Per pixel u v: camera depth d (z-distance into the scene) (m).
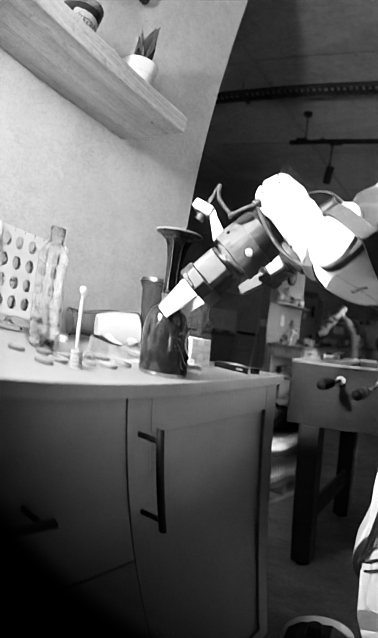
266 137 4.664
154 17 1.075
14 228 0.577
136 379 0.510
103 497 0.389
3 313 0.542
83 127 0.878
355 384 1.541
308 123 4.290
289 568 1.324
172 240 0.654
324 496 1.686
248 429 0.836
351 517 2.002
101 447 0.410
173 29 1.179
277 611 0.975
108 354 0.655
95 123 0.919
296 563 1.379
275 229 0.687
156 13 1.080
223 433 0.733
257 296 5.527
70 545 0.301
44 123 0.746
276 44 3.050
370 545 0.527
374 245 0.448
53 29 0.551
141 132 0.982
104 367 0.530
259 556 0.807
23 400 0.302
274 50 3.126
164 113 0.897
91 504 0.364
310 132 4.482
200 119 1.407
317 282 0.543
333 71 3.375
